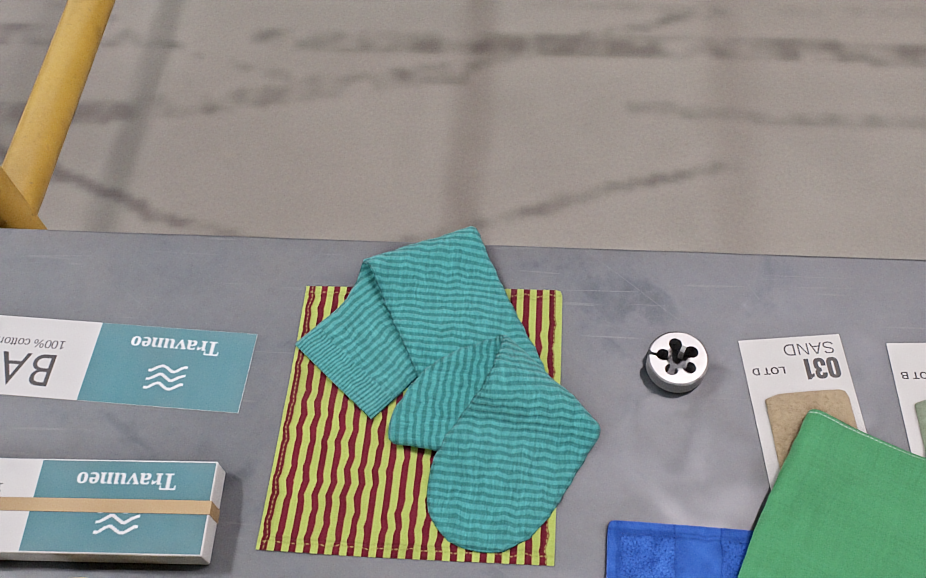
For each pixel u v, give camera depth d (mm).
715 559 556
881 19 1796
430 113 1723
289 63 1799
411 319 639
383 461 598
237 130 1720
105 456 608
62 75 1026
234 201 1640
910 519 556
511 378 586
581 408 595
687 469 588
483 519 572
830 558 545
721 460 591
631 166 1644
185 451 608
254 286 668
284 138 1706
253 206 1633
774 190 1607
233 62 1806
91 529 566
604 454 596
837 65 1742
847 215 1576
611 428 604
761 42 1778
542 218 1597
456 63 1782
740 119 1687
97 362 642
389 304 644
